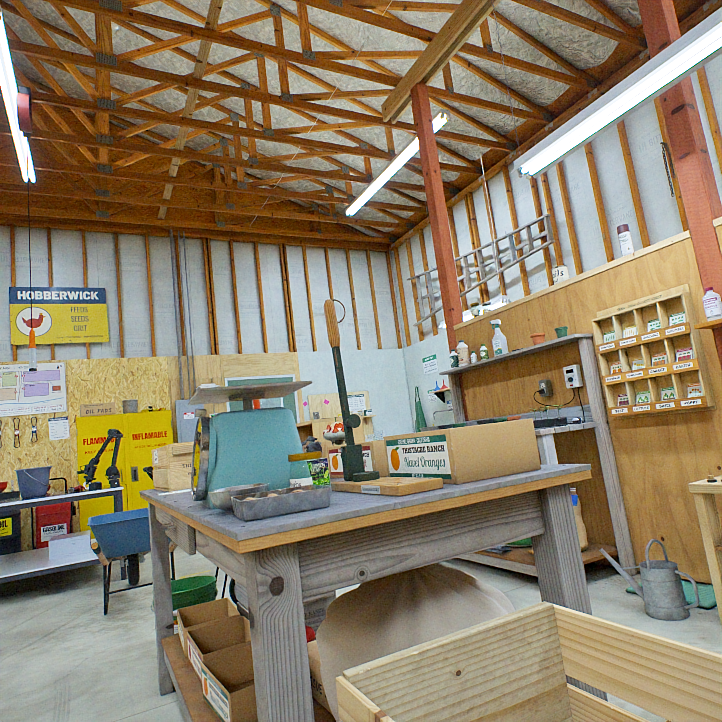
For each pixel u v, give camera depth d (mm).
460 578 1201
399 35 5417
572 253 5864
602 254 5611
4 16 5993
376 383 8727
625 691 558
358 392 8516
